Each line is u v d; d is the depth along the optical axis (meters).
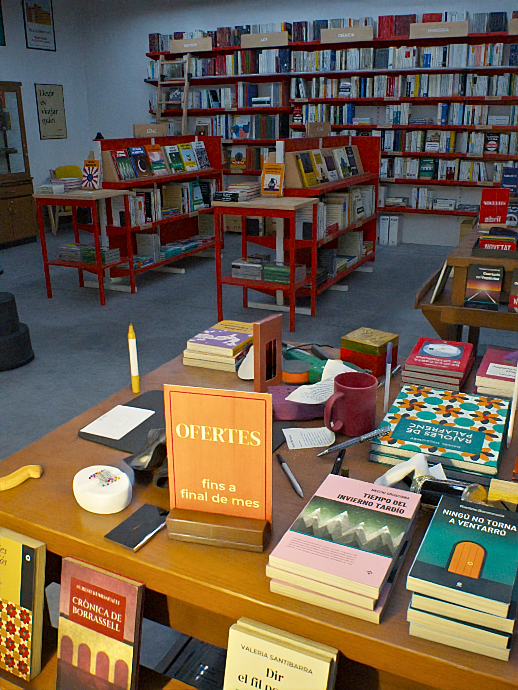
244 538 0.842
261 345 1.296
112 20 8.472
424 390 1.257
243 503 0.860
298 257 5.152
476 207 6.965
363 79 7.059
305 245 4.716
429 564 0.706
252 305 5.070
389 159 7.275
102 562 0.866
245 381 1.406
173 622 0.896
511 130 6.779
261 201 4.376
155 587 0.833
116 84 8.763
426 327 4.557
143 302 5.254
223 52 7.916
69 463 1.072
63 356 4.058
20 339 3.865
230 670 0.757
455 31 6.461
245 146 8.040
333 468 1.029
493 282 2.599
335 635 0.721
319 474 1.034
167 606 0.890
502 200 3.254
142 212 5.496
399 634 0.705
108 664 0.852
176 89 8.192
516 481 1.004
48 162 8.554
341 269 5.340
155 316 4.873
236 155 8.101
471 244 2.929
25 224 7.816
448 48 6.576
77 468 1.056
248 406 0.813
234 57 7.630
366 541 0.786
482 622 0.663
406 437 1.072
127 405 1.282
